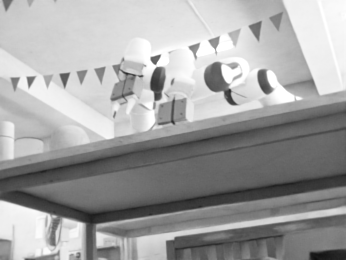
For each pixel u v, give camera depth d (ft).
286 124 4.400
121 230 8.703
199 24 17.231
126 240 8.799
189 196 6.596
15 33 16.964
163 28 17.305
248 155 5.178
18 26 16.600
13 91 18.580
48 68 19.300
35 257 23.375
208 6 16.304
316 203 7.768
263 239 12.037
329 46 17.131
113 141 4.648
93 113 22.975
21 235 24.650
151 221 8.338
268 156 5.255
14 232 24.839
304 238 4.006
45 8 15.802
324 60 18.030
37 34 17.110
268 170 5.734
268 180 6.134
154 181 5.827
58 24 16.653
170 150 4.717
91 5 15.824
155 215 6.869
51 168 5.124
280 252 11.817
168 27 17.269
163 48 18.526
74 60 18.880
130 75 6.121
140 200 6.613
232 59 6.564
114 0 15.669
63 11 16.012
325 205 7.710
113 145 4.636
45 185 5.670
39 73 19.612
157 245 12.918
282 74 21.129
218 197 6.577
